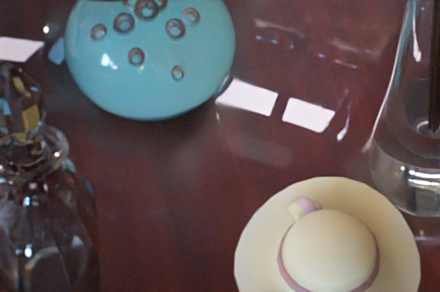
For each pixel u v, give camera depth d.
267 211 0.278
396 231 0.277
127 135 0.532
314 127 0.539
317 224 0.267
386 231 0.277
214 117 0.541
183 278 0.482
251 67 0.563
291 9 0.590
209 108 0.544
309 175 0.520
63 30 0.575
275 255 0.271
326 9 0.591
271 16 0.586
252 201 0.510
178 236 0.496
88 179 0.514
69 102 0.544
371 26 0.584
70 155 0.523
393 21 0.587
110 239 0.494
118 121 0.537
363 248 0.265
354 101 0.550
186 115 0.541
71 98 0.546
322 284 0.262
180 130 0.535
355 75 0.561
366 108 0.548
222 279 0.482
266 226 0.276
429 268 0.490
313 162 0.525
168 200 0.508
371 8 0.593
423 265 0.490
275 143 0.532
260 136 0.534
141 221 0.500
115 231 0.496
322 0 0.595
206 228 0.499
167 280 0.481
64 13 0.583
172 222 0.501
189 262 0.487
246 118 0.541
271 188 0.515
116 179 0.515
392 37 0.579
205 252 0.491
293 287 0.265
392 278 0.271
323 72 0.562
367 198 0.280
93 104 0.544
